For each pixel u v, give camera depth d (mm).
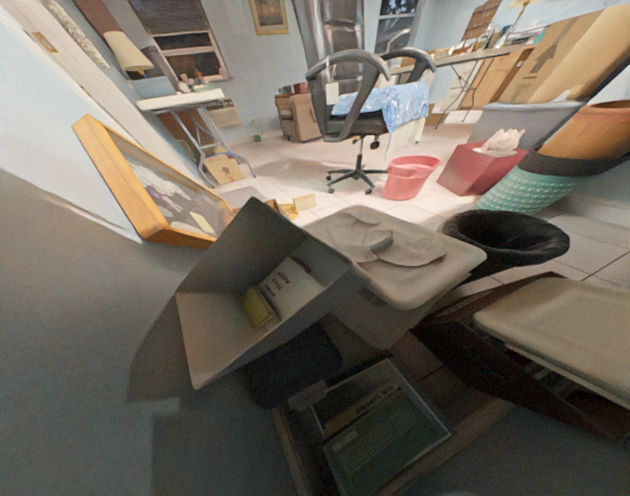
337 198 1212
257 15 2246
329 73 753
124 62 1261
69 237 210
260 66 2641
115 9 1859
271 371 329
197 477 175
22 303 142
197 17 2108
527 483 213
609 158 570
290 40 2546
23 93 292
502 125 932
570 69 711
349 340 527
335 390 368
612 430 207
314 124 2447
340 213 449
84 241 224
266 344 205
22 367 123
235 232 278
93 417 138
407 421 269
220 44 2324
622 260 606
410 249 334
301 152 2290
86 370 151
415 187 980
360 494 227
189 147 1982
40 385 125
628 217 694
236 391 302
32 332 138
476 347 307
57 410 125
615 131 511
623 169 651
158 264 328
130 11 1901
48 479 107
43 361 133
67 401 132
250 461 241
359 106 725
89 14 1556
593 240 683
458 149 971
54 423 121
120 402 158
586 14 624
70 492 110
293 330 241
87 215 254
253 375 325
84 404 138
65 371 140
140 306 238
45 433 115
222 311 337
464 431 312
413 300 266
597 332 237
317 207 1153
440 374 441
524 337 254
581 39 640
